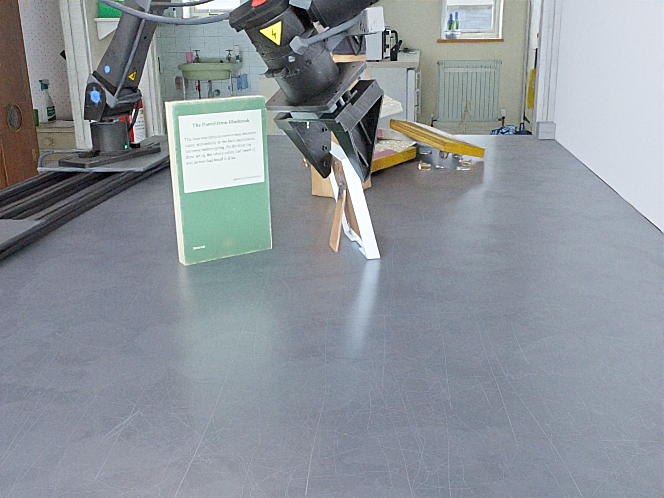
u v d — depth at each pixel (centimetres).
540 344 59.2
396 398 51.1
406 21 707.7
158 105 462.2
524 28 697.0
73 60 398.9
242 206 82.5
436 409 49.6
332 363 56.6
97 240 90.6
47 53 455.6
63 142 431.4
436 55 714.0
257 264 80.3
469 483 41.6
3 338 62.3
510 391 51.8
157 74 456.3
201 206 79.7
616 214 98.1
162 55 745.4
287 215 100.8
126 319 65.9
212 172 79.5
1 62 278.6
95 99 125.2
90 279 76.6
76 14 392.3
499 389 52.1
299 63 71.1
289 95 74.2
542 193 110.8
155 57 453.2
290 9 68.6
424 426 47.5
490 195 110.1
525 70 686.6
